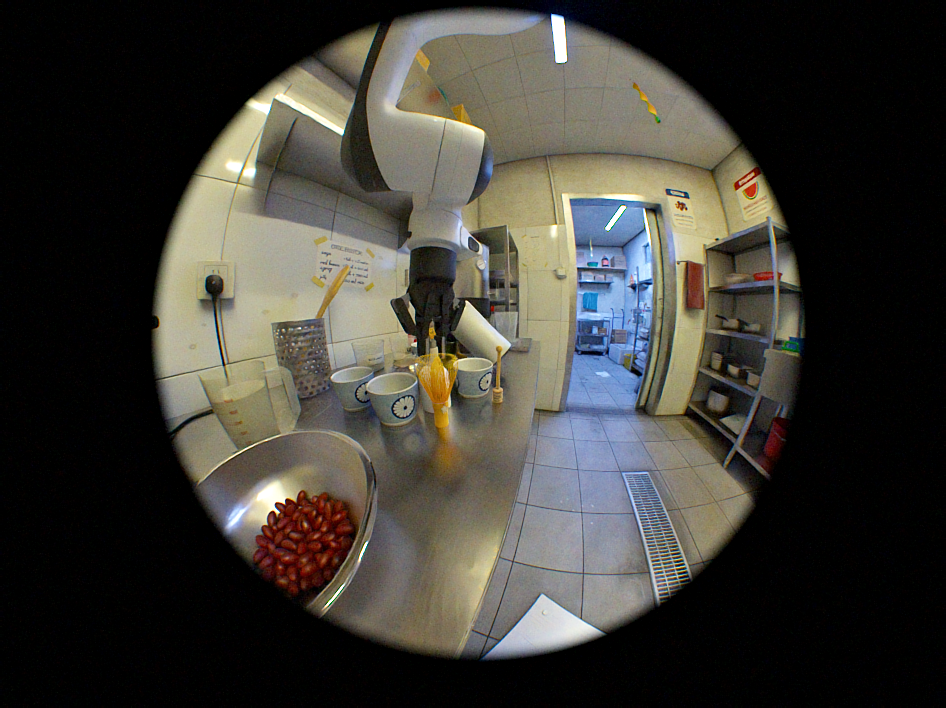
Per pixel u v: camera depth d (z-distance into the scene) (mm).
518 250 1364
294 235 266
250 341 197
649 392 1149
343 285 443
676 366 927
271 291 240
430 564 52
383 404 196
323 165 220
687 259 765
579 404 1503
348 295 466
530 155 1133
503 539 74
